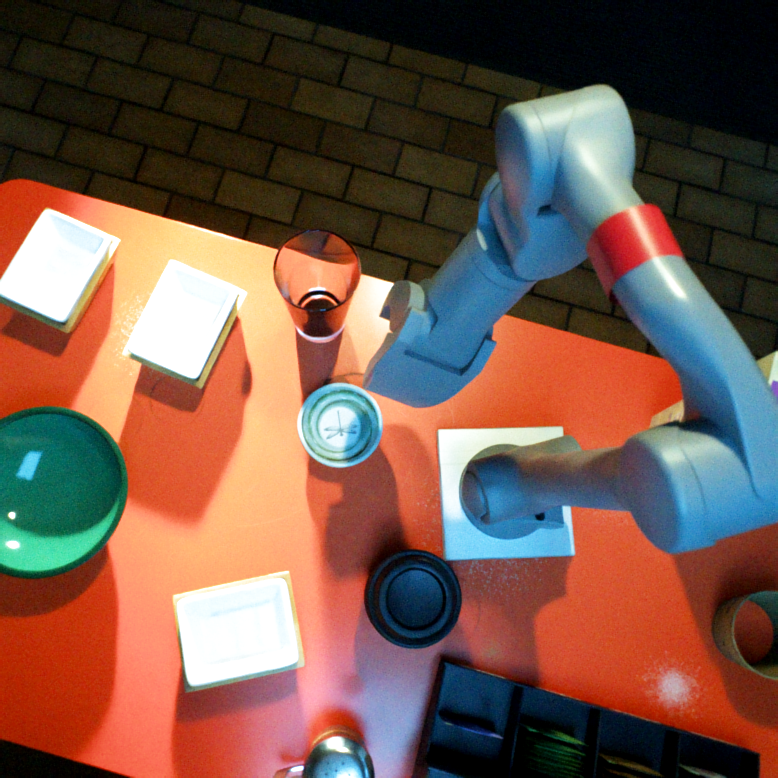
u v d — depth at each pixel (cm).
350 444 87.4
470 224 191.0
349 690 82.1
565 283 188.5
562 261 55.1
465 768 77.1
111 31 198.9
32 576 78.4
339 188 191.6
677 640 85.0
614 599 85.7
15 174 188.2
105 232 93.0
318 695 81.8
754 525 40.1
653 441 40.1
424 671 82.9
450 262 60.8
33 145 190.2
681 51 205.4
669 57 204.8
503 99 199.8
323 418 88.0
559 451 74.2
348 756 71.5
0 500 83.1
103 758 79.4
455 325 62.5
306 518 86.2
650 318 40.2
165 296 87.2
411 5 204.7
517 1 206.6
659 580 86.5
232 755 80.0
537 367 91.7
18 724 79.7
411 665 83.0
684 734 79.6
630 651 84.5
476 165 195.0
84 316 90.4
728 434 39.6
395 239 189.1
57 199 93.7
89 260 89.6
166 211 187.8
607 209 43.6
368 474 87.7
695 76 203.8
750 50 206.6
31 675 80.9
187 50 198.6
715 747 82.2
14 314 90.0
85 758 79.3
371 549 85.7
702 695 83.8
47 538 82.9
